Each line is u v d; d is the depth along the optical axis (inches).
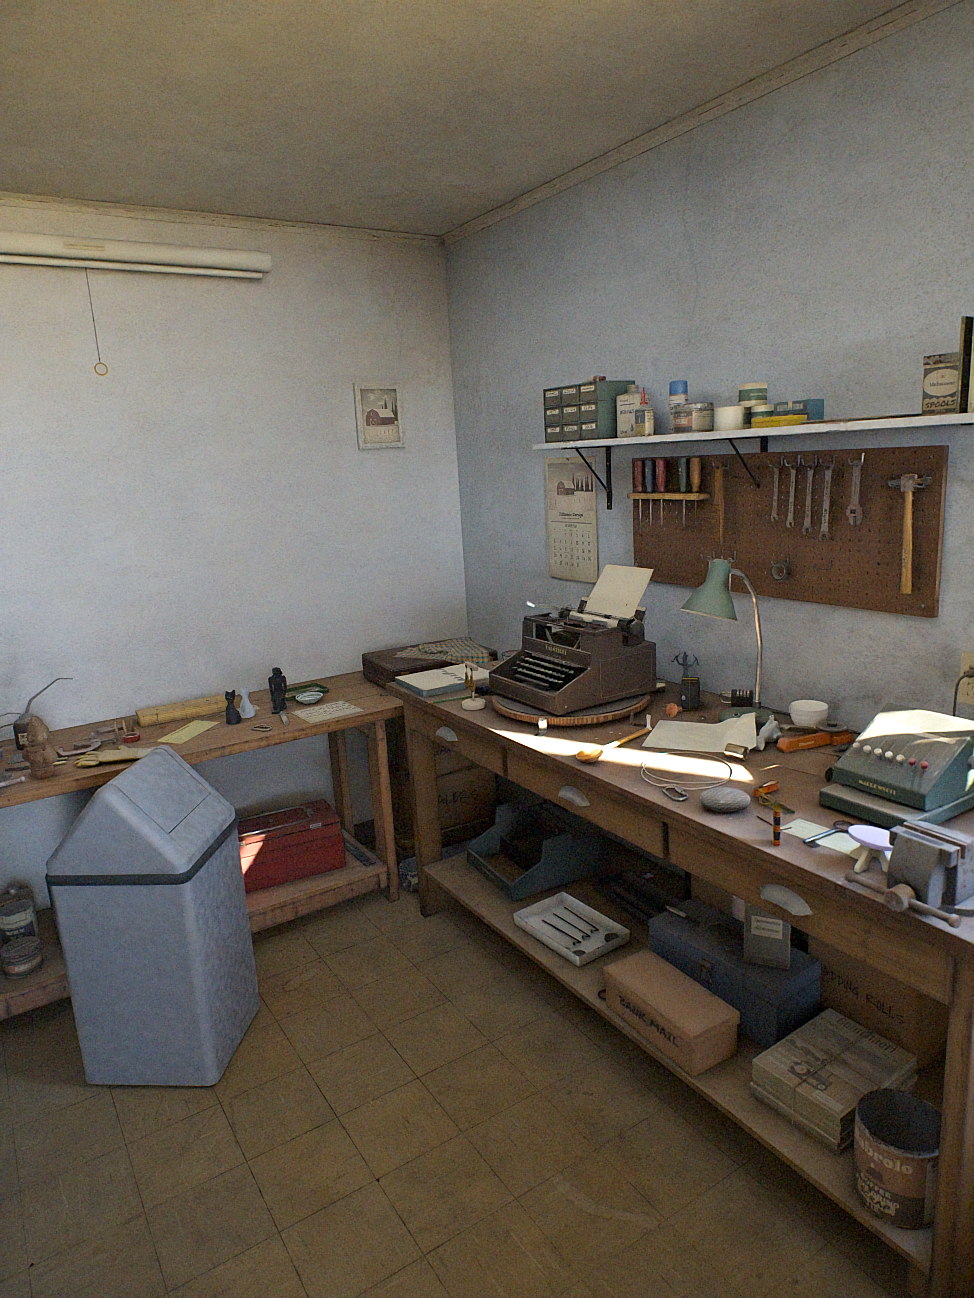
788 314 82.90
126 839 81.40
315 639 131.35
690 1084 74.46
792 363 83.43
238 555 122.82
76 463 109.56
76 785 94.33
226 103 79.51
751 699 92.77
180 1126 82.71
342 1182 75.23
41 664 111.01
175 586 118.70
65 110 79.08
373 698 119.57
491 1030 94.04
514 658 99.70
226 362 117.72
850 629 82.88
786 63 77.24
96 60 69.94
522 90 80.27
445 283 133.90
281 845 116.46
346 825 133.53
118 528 113.51
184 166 95.24
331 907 122.07
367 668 128.91
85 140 86.36
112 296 108.82
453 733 99.77
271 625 127.16
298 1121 82.52
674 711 91.17
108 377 110.02
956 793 63.40
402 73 75.36
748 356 87.70
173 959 84.02
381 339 129.55
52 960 101.93
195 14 63.76
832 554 82.11
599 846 110.11
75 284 106.37
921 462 73.20
